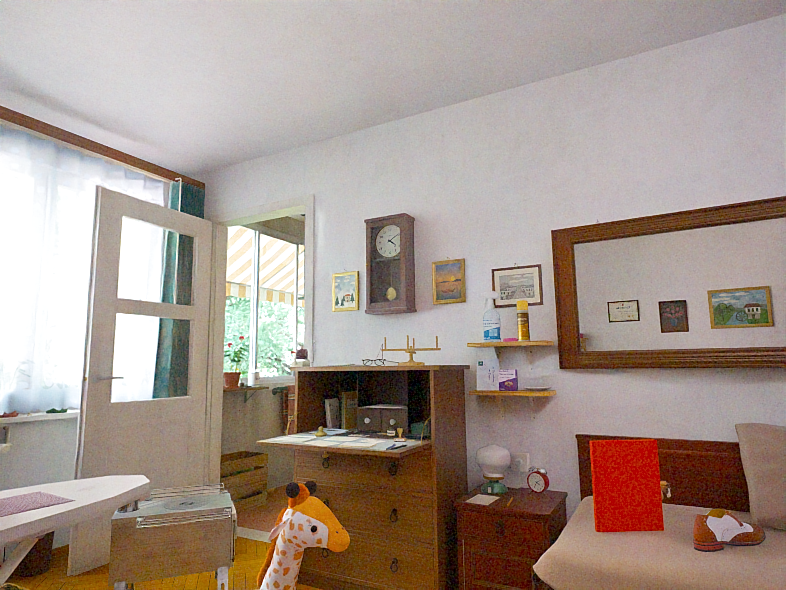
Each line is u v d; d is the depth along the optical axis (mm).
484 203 2777
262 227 4776
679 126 2356
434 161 2957
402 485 2363
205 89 2747
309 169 3410
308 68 2566
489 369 2593
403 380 2859
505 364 2619
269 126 3181
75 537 2726
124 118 3055
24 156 2824
